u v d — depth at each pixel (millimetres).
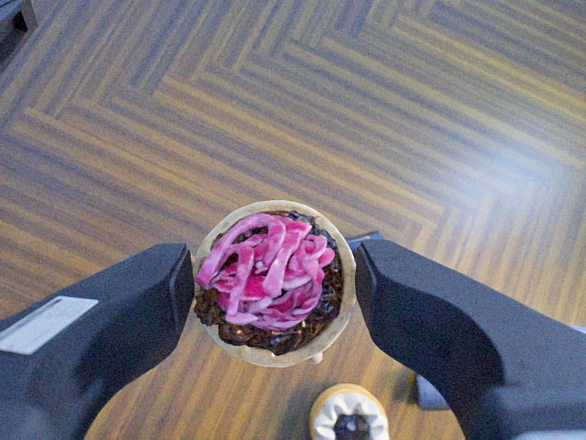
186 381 385
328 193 434
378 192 441
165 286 87
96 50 434
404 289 83
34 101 416
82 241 397
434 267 91
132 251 400
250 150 433
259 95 446
